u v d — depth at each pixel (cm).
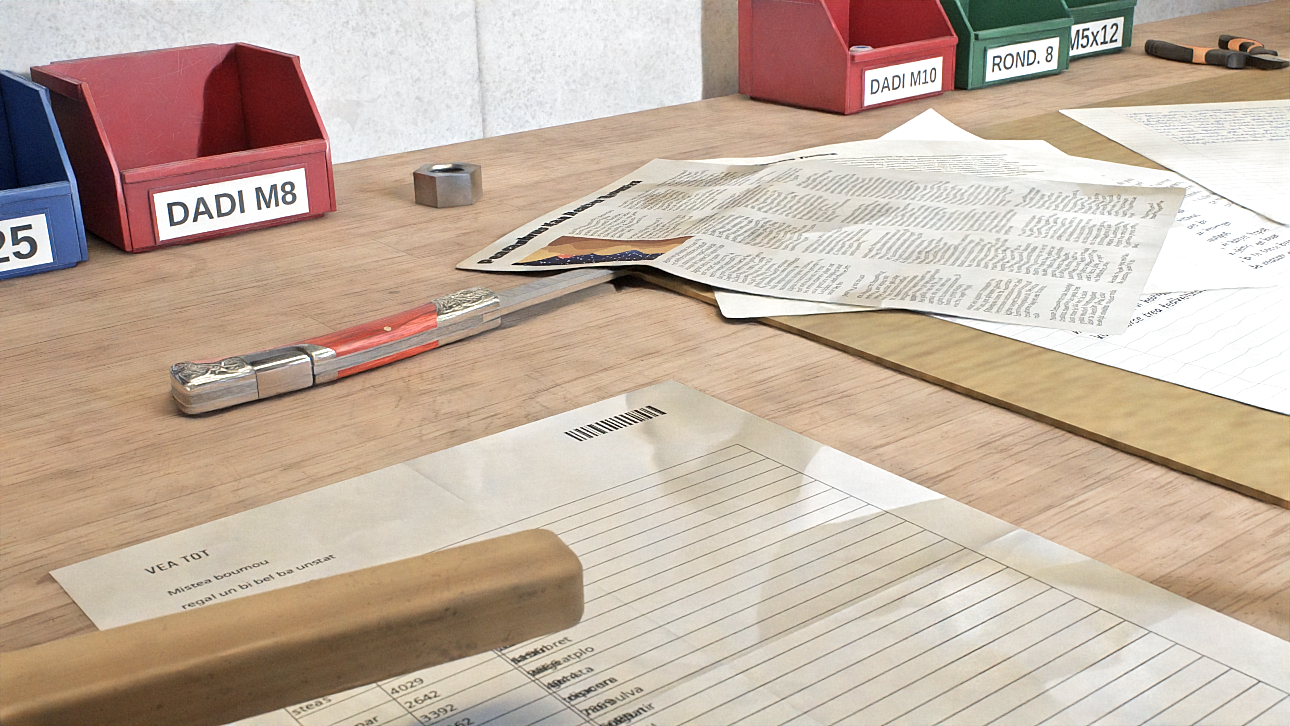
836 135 87.8
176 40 79.0
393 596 29.7
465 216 72.4
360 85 86.2
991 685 33.0
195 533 41.0
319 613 29.1
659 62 99.2
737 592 37.2
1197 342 52.3
